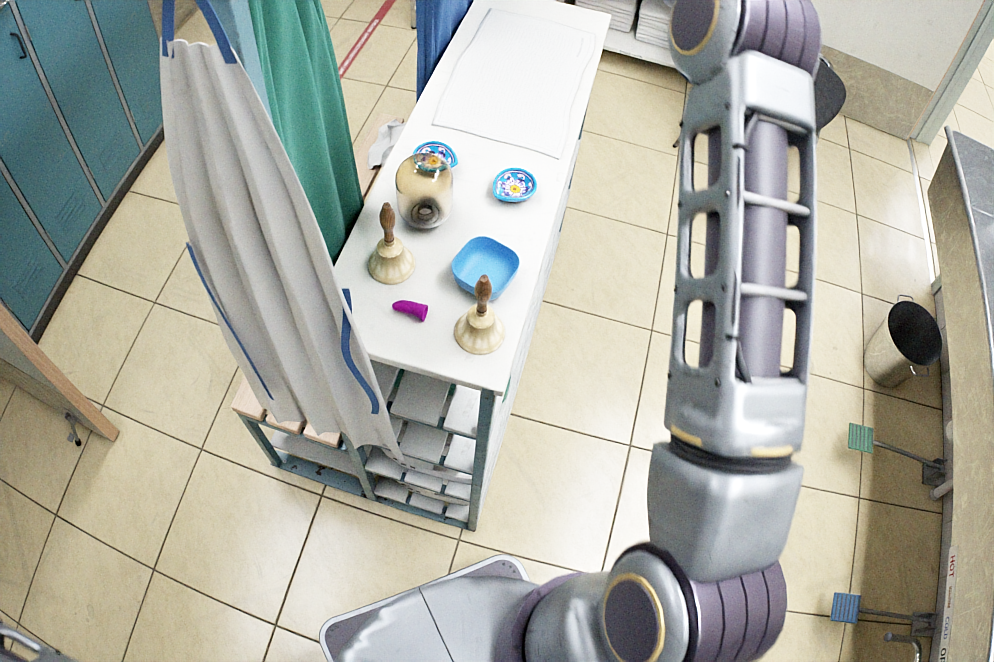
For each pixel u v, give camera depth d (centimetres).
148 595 169.6
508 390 155.6
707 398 47.7
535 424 209.2
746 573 48.3
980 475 121.1
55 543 172.8
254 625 169.6
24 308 195.0
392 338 110.7
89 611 163.4
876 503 198.7
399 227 122.4
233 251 86.3
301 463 196.5
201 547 180.0
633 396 216.1
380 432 129.9
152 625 164.9
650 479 52.3
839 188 273.1
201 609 170.0
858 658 170.3
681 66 52.8
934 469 204.2
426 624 66.5
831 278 246.6
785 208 48.8
